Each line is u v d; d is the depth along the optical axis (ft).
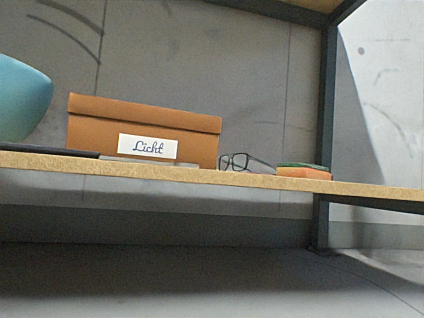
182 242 2.533
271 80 2.857
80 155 0.898
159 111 1.309
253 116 2.783
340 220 2.970
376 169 3.127
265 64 2.850
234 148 2.712
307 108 2.946
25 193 2.238
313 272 2.012
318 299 1.517
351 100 3.095
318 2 2.731
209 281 1.657
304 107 2.938
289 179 1.059
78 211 2.329
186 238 2.544
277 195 2.800
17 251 1.942
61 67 2.359
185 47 2.645
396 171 3.197
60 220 2.291
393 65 3.276
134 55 2.520
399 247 3.146
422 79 3.378
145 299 1.343
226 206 2.658
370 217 3.069
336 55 2.870
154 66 2.560
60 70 2.356
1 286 1.359
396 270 2.255
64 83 2.358
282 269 2.023
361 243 3.020
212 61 2.706
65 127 2.338
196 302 1.355
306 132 2.926
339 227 2.962
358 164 3.070
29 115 1.157
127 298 1.338
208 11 2.725
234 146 2.713
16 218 2.212
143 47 2.544
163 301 1.337
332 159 2.988
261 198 2.754
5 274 1.513
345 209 2.993
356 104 3.109
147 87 2.533
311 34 3.012
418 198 1.213
